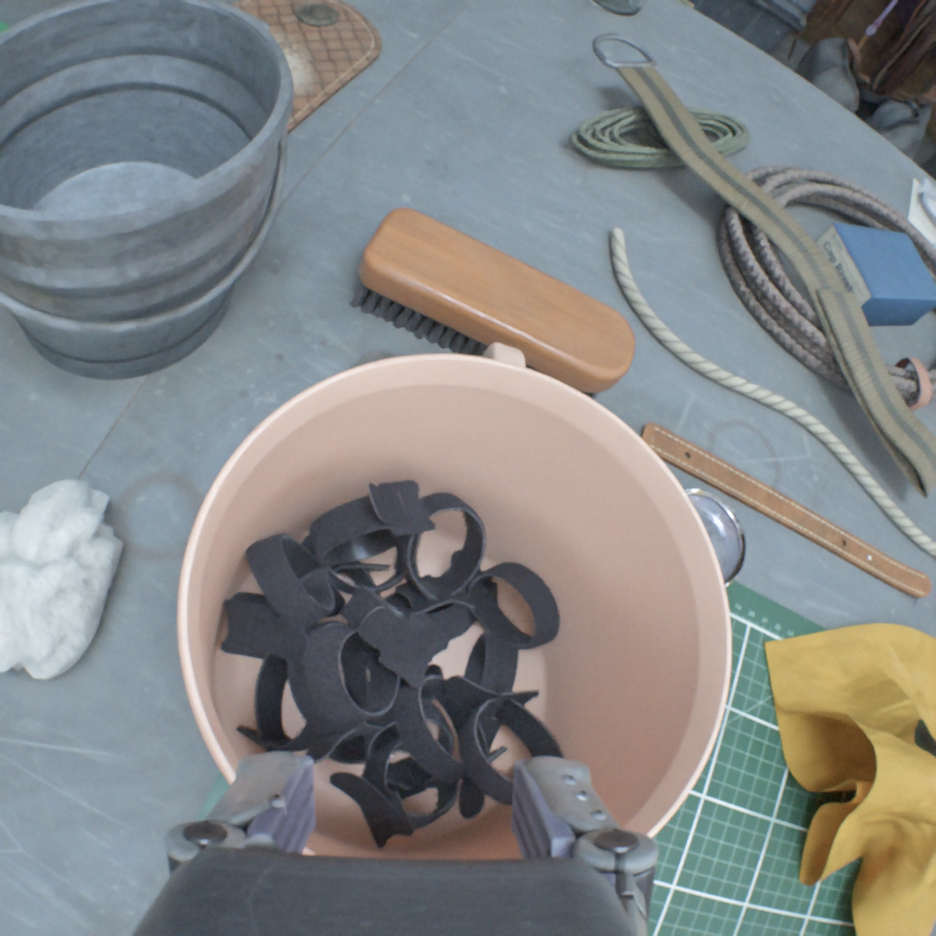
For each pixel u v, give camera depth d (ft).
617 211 1.610
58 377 1.081
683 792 0.591
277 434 0.635
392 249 1.196
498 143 1.586
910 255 1.737
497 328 1.208
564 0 1.978
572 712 0.931
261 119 1.018
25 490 0.998
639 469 0.736
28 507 0.879
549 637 0.979
